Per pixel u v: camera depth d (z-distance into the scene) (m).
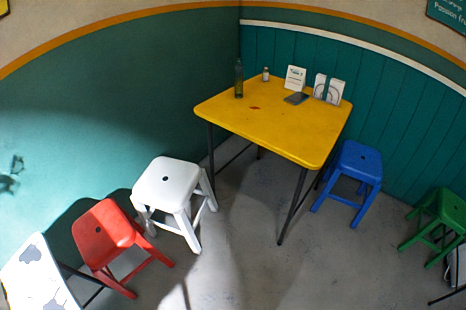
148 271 0.953
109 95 0.785
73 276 0.826
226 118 0.800
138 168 1.113
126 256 1.008
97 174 0.876
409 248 0.928
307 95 0.948
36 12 0.324
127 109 0.903
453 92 0.626
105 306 0.736
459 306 0.408
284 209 1.287
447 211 0.644
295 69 0.959
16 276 0.240
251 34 1.307
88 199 0.863
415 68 0.745
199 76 1.235
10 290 0.195
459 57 0.501
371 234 1.075
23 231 0.522
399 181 1.178
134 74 0.851
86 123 0.735
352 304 0.755
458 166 0.763
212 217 1.253
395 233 1.042
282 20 1.119
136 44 0.781
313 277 0.923
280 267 0.989
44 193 0.621
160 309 0.788
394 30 0.723
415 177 1.065
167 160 1.007
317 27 1.015
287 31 1.141
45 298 0.237
